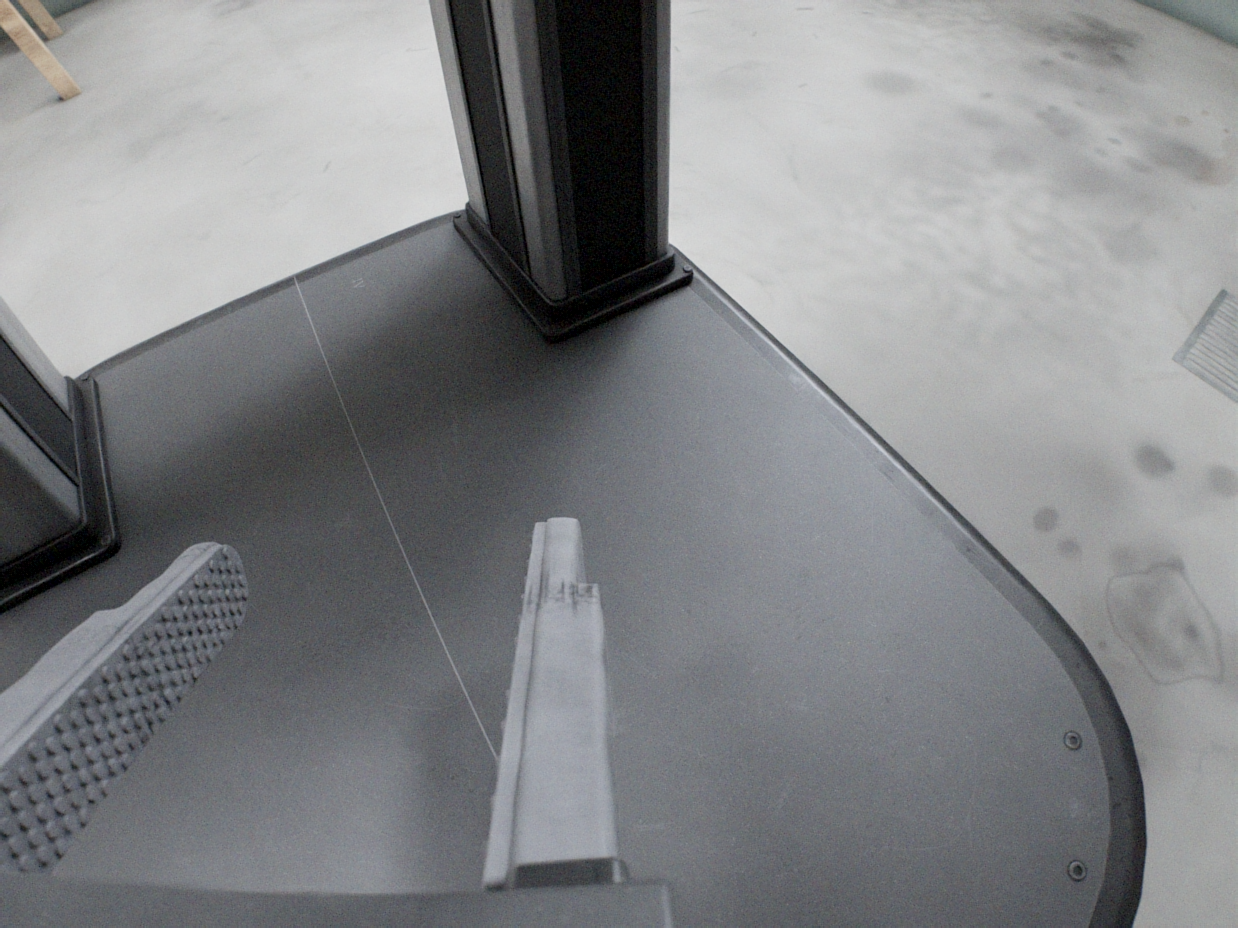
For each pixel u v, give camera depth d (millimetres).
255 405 392
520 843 85
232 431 381
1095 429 699
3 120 1304
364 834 255
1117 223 917
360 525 342
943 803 255
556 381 395
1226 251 882
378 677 295
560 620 138
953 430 705
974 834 247
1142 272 852
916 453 689
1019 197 953
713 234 908
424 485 355
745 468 356
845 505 340
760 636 302
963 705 278
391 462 365
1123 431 696
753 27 1314
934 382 745
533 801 92
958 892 234
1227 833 450
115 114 1245
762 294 835
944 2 1414
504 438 372
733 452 362
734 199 954
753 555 326
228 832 254
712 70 1197
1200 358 756
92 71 1409
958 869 239
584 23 300
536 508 345
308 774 269
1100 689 279
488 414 382
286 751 275
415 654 301
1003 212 931
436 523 342
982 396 731
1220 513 628
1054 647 291
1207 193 971
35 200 1069
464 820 259
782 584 316
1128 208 940
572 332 414
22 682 120
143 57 1421
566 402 385
